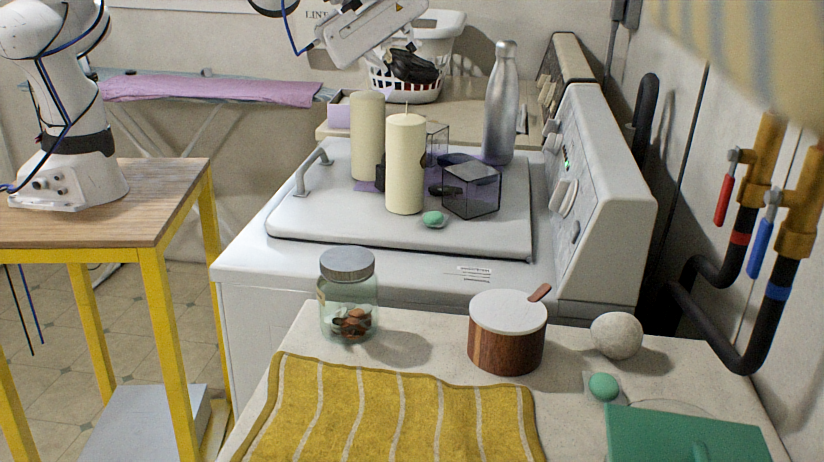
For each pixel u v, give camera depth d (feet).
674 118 4.177
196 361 7.224
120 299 8.339
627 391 2.531
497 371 2.590
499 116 4.264
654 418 1.783
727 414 2.424
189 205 4.408
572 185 3.374
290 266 3.269
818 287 2.171
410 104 6.176
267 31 7.550
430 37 5.638
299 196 3.897
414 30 5.619
